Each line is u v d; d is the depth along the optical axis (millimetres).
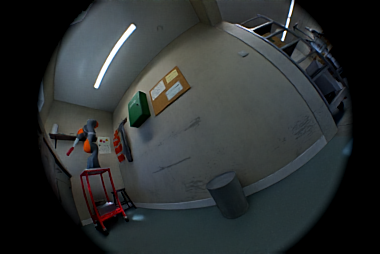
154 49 1353
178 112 1001
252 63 711
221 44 885
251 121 678
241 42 776
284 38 1832
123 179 1460
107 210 554
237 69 775
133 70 1509
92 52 730
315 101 405
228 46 842
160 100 1144
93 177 979
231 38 836
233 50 811
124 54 1130
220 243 244
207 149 808
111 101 1793
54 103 621
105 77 1244
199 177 799
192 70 1005
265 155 590
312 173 277
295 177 383
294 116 511
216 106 826
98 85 1235
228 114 770
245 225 302
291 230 115
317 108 394
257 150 626
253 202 460
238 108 738
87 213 507
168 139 1013
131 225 561
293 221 145
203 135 843
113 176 1350
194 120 903
